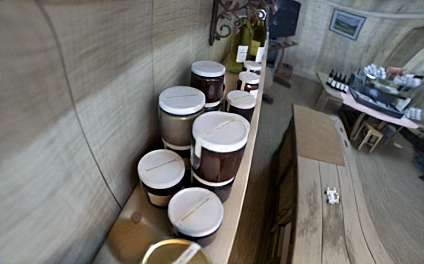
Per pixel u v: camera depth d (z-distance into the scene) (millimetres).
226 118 303
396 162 2575
